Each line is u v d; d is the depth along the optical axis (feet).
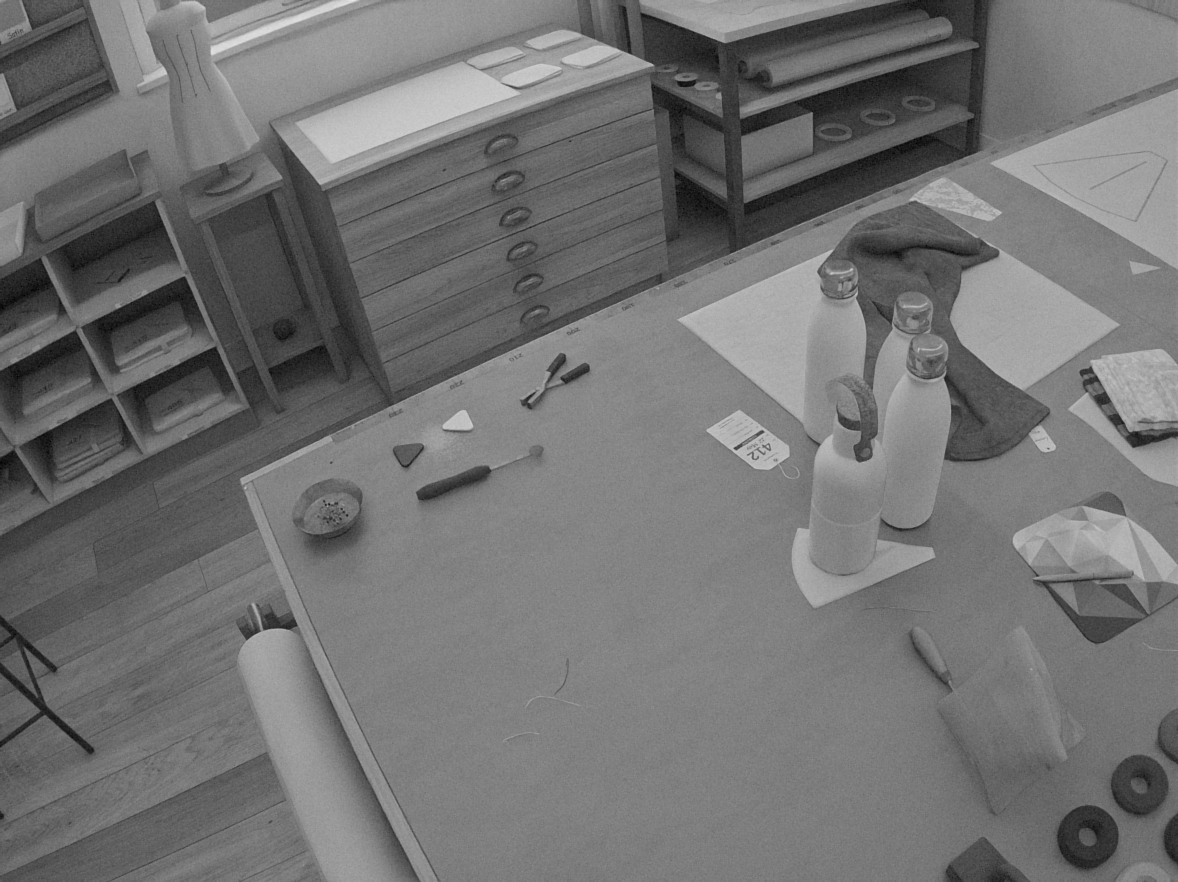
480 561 3.630
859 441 2.897
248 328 8.532
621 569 3.515
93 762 6.376
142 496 8.618
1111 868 2.338
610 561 3.550
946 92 11.411
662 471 3.862
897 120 10.800
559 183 8.371
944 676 2.934
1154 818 2.419
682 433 4.012
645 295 4.792
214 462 8.850
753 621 3.263
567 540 3.655
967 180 5.343
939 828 2.578
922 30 9.879
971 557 3.320
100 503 8.574
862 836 2.609
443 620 3.439
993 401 3.864
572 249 8.891
